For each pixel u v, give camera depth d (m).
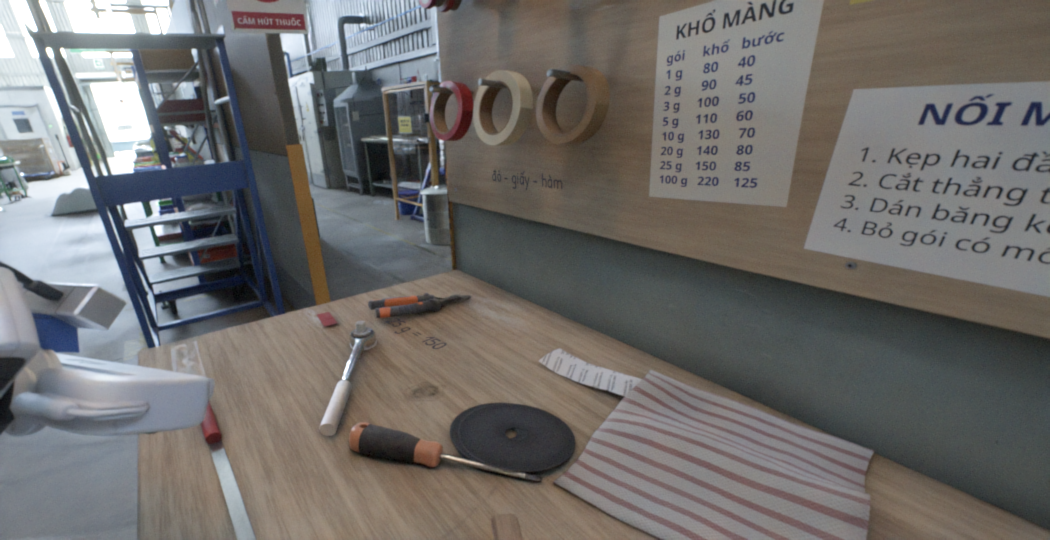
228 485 0.487
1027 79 0.326
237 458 0.528
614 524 0.412
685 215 0.554
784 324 0.510
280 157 2.213
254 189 2.127
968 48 0.344
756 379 0.553
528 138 0.745
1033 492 0.389
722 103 0.487
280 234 2.684
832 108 0.414
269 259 2.259
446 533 0.416
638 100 0.566
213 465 0.520
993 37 0.333
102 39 1.738
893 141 0.387
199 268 3.238
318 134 7.327
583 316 0.771
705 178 0.522
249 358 0.748
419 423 0.564
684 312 0.610
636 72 0.559
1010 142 0.339
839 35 0.399
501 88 0.723
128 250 2.353
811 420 0.514
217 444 0.551
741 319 0.549
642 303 0.663
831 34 0.403
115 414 0.266
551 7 0.639
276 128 2.135
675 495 0.432
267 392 0.651
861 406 0.471
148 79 3.381
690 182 0.538
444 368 0.678
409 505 0.448
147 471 0.519
